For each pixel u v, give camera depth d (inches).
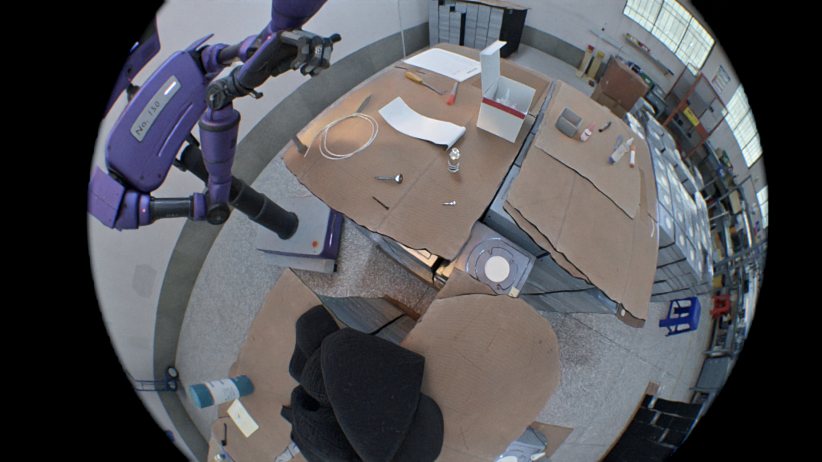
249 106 47.14
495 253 16.21
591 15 57.52
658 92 57.32
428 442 6.11
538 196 15.81
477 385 10.40
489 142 18.49
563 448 23.59
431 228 15.27
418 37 94.93
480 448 7.88
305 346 9.97
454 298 12.93
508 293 14.95
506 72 24.50
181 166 13.56
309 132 20.41
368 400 6.53
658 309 38.25
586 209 15.18
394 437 5.16
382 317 27.43
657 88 55.94
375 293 49.38
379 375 7.77
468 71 24.21
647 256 12.79
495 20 64.39
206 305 44.37
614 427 21.15
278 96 55.82
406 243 14.91
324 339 9.87
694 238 17.06
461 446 8.12
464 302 12.84
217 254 53.46
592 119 20.25
